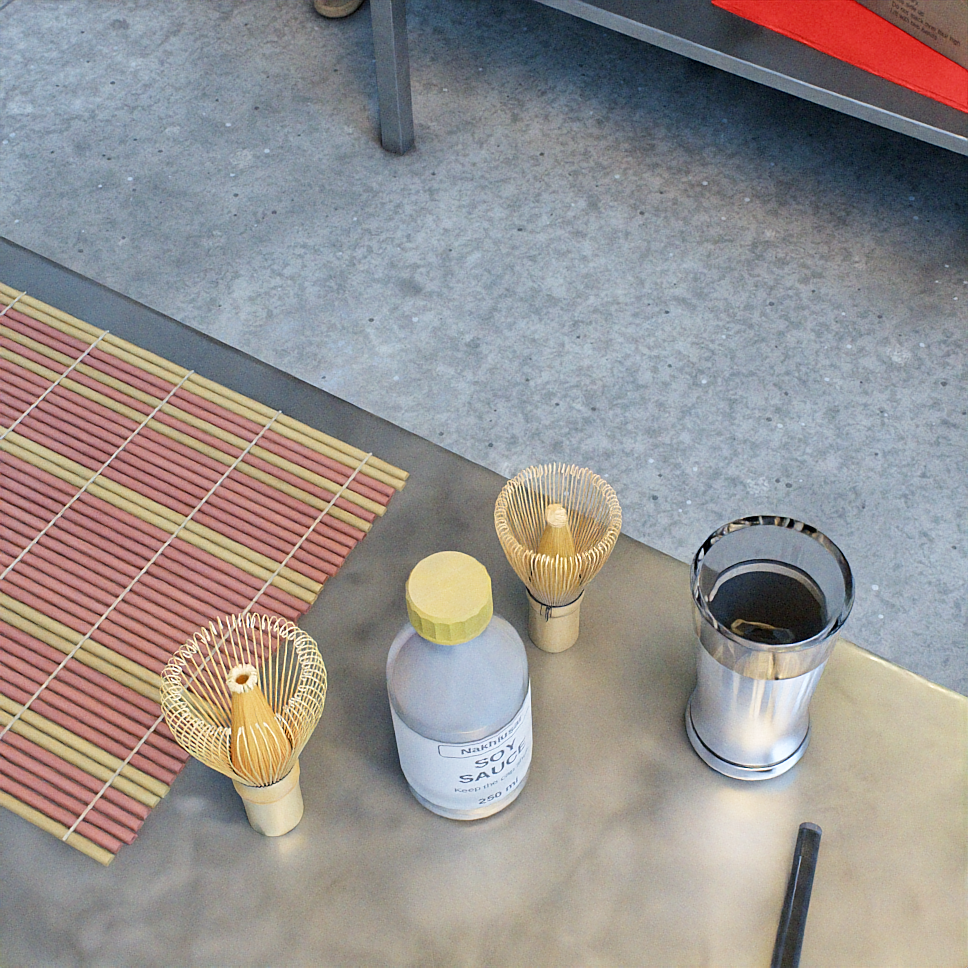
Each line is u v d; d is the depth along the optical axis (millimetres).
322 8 2191
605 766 722
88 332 881
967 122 1589
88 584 780
